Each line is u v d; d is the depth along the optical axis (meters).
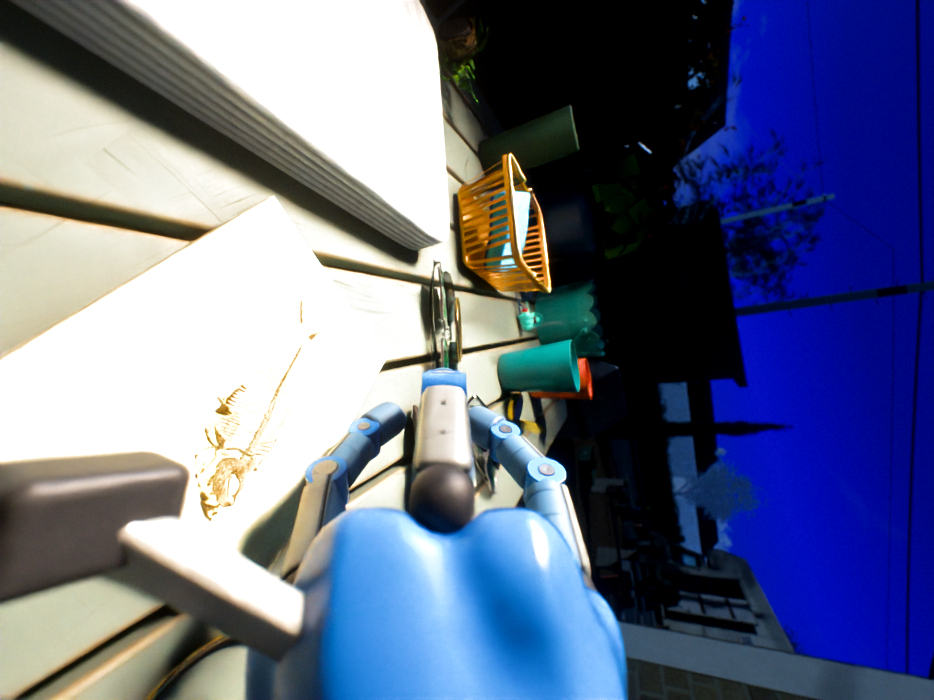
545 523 0.090
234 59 0.158
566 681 0.070
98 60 0.142
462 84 0.471
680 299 5.122
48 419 0.108
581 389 0.605
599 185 0.667
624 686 0.082
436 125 0.352
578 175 0.723
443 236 0.331
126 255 0.141
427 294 0.360
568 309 0.759
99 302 0.122
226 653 0.153
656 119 3.430
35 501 0.053
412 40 0.329
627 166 0.642
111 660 0.123
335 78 0.220
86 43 0.136
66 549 0.056
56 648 0.111
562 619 0.075
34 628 0.108
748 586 9.985
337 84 0.221
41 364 0.108
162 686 0.130
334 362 0.216
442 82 0.482
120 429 0.123
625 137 3.642
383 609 0.072
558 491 0.148
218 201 0.178
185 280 0.148
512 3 2.002
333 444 0.207
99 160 0.138
